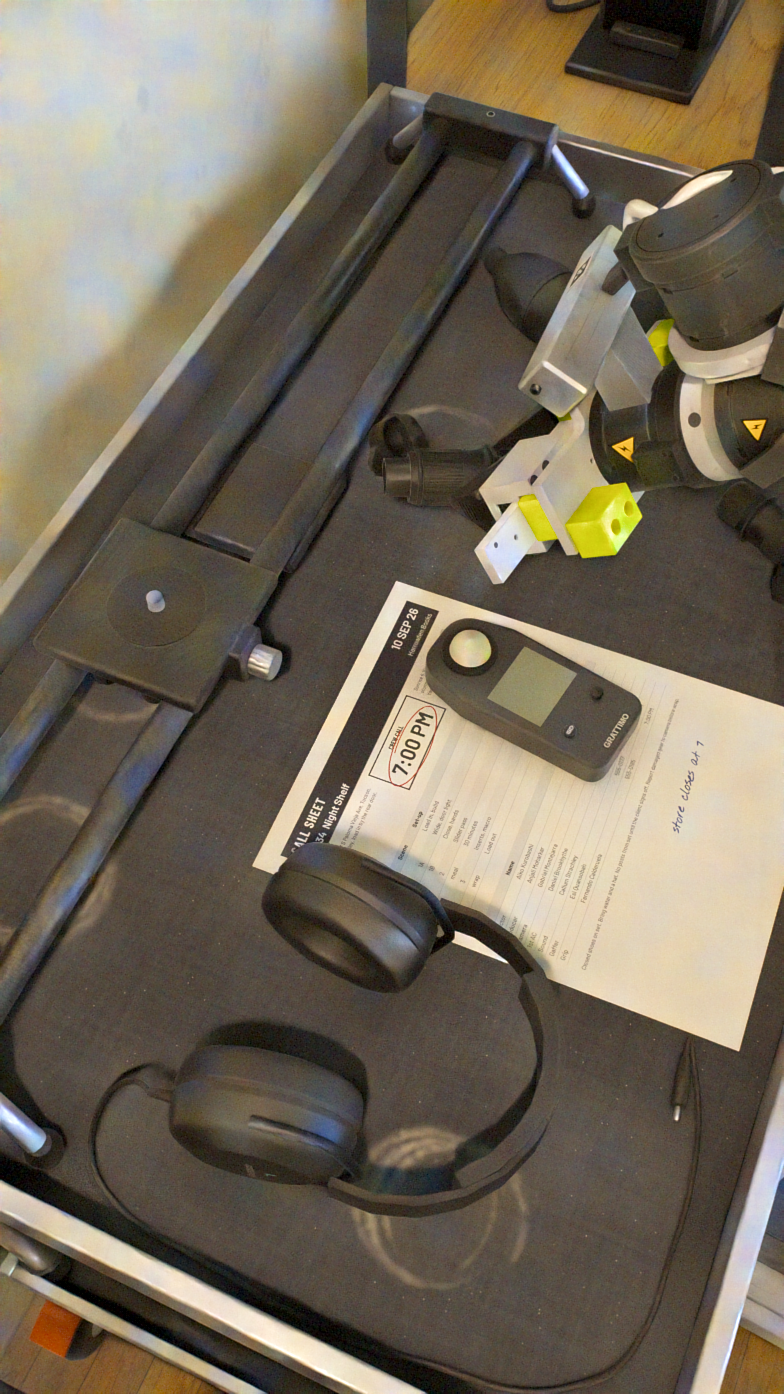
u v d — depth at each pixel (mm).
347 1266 636
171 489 895
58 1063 688
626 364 600
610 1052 692
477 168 1076
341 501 889
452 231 1035
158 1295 612
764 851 753
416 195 1058
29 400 843
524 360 960
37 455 875
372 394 858
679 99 1091
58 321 842
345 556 865
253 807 767
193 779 777
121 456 861
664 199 558
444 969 715
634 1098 679
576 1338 620
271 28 966
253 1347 623
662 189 1029
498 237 1031
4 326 790
